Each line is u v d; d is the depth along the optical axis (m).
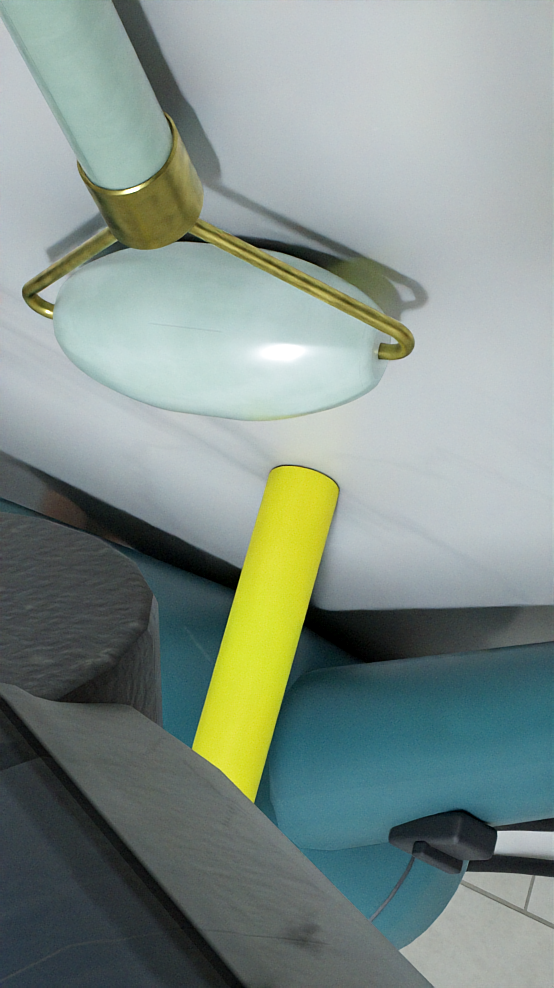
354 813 0.433
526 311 0.307
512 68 0.249
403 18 0.245
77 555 0.054
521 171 0.270
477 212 0.283
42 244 0.328
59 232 0.322
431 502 0.390
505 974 0.858
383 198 0.286
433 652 0.479
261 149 0.282
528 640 0.453
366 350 0.298
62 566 0.054
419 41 0.248
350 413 0.360
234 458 0.395
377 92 0.261
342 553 0.430
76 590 0.052
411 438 0.363
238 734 0.380
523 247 0.289
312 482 0.389
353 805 0.431
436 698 0.417
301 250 0.307
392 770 0.422
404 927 0.484
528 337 0.315
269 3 0.249
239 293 0.297
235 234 0.308
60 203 0.313
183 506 0.428
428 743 0.416
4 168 0.307
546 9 0.236
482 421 0.349
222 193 0.297
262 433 0.379
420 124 0.266
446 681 0.418
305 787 0.434
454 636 0.464
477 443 0.358
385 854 0.464
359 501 0.399
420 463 0.373
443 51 0.249
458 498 0.385
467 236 0.290
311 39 0.254
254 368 0.299
